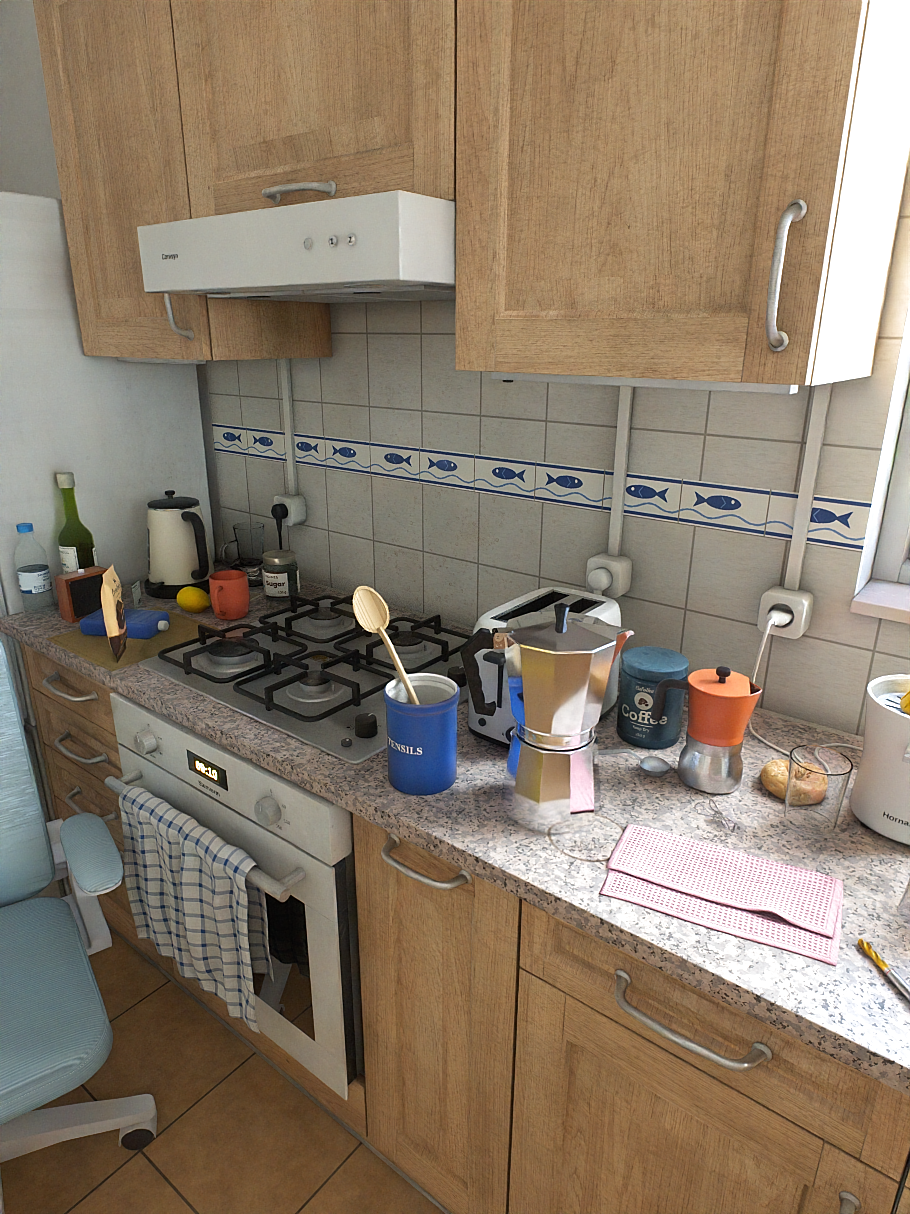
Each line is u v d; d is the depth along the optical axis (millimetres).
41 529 1757
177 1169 1472
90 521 1843
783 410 1161
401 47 1031
